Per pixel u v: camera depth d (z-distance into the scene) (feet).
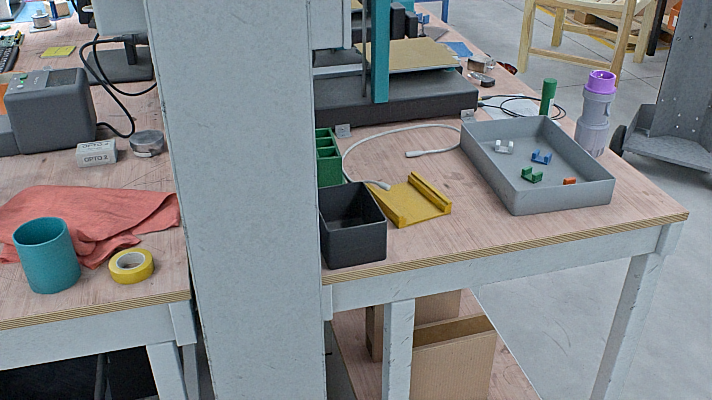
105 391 4.474
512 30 15.195
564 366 6.150
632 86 12.192
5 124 4.035
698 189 8.933
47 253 2.766
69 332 2.911
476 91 4.360
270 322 2.681
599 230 3.305
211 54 2.026
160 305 2.965
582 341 6.433
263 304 2.620
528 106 4.600
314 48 2.109
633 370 6.090
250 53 2.058
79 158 3.852
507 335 6.522
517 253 3.302
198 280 2.472
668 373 6.048
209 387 5.967
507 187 3.408
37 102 3.860
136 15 2.270
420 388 4.284
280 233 2.457
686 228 8.116
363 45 4.065
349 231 2.921
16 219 3.320
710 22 8.474
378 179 3.734
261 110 2.172
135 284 2.935
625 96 11.776
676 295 7.011
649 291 3.736
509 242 3.194
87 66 3.841
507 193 3.417
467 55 5.530
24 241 2.883
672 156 8.912
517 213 3.376
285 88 2.153
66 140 4.037
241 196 2.327
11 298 2.852
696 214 8.390
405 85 4.430
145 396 5.822
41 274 2.807
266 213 2.393
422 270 3.189
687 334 6.491
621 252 3.513
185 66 2.025
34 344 2.896
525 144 4.080
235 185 2.297
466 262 3.240
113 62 5.347
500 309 6.858
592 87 3.685
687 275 7.306
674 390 5.868
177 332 3.012
